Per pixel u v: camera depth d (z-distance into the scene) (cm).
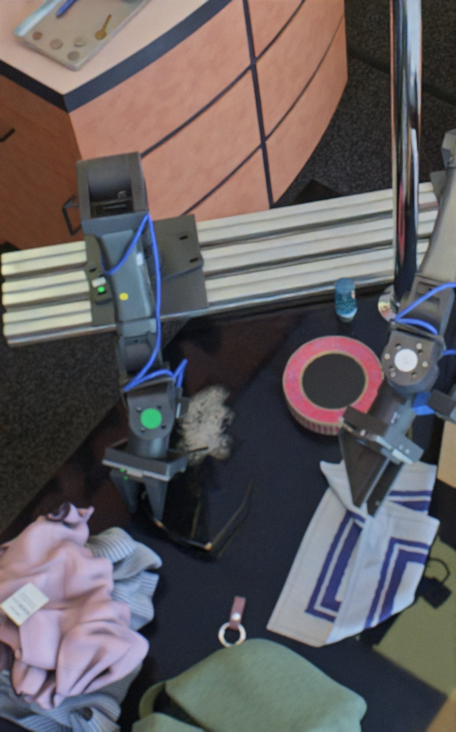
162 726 156.1
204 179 292.2
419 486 188.7
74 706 161.3
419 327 166.2
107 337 313.3
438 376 201.4
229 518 187.5
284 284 209.6
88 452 195.7
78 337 313.7
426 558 181.7
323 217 218.0
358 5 383.8
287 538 185.0
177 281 210.4
